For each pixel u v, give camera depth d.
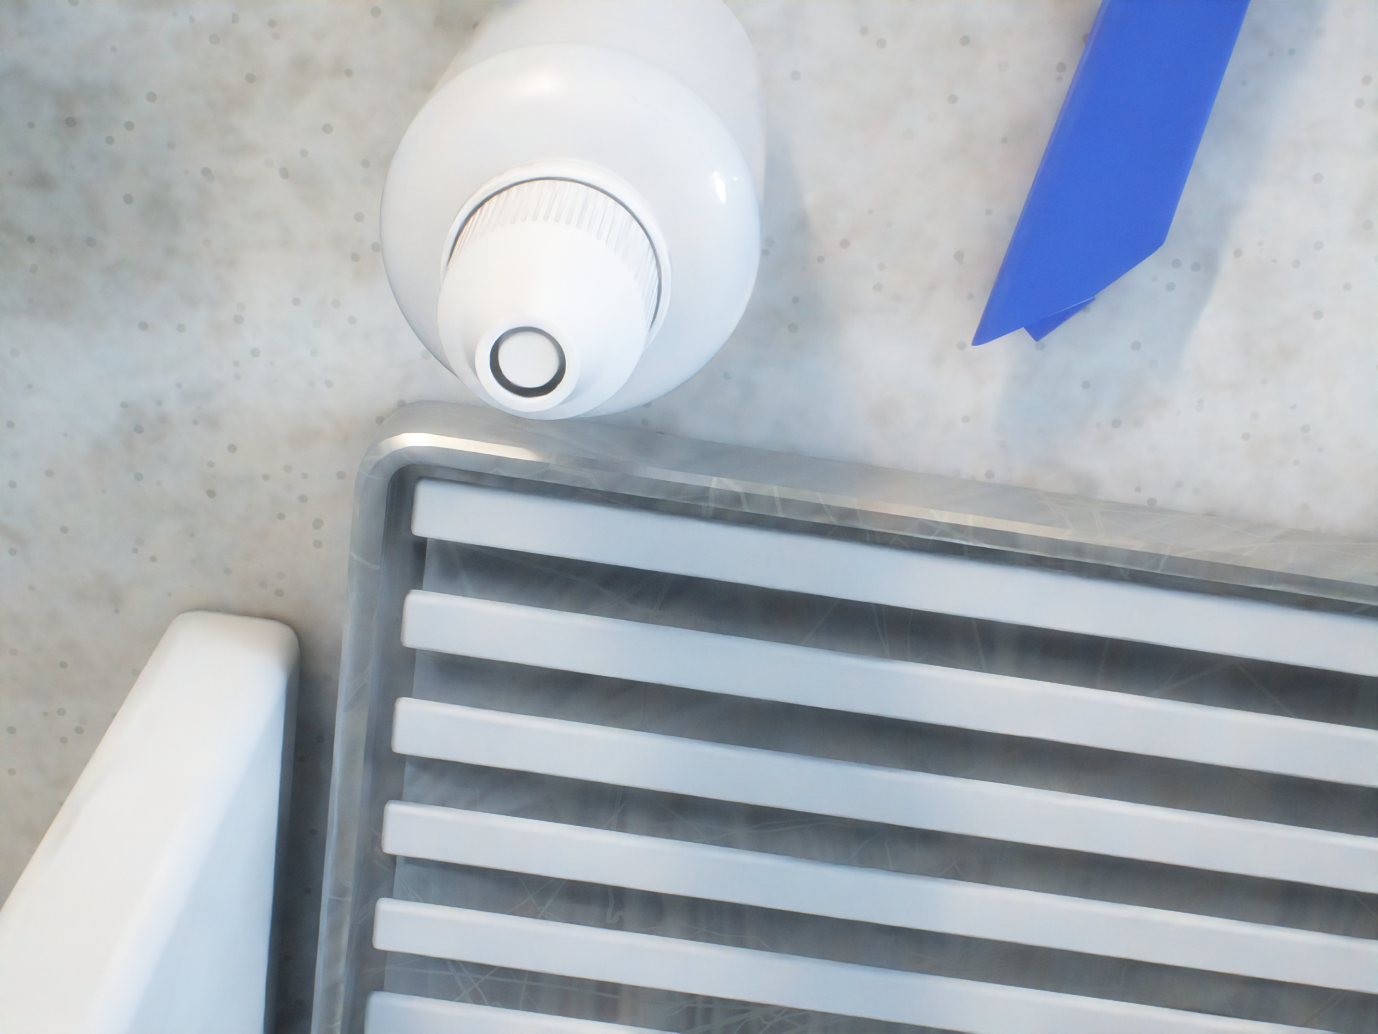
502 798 0.288
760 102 0.227
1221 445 0.264
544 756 0.271
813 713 0.280
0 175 0.254
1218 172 0.249
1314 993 0.297
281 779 0.276
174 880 0.223
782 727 0.281
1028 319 0.248
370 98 0.249
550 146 0.187
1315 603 0.271
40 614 0.280
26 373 0.265
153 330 0.262
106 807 0.231
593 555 0.259
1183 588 0.260
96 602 0.279
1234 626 0.260
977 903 0.279
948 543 0.269
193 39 0.246
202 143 0.252
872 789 0.272
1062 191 0.241
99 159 0.253
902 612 0.273
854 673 0.264
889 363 0.261
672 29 0.208
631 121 0.187
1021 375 0.261
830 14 0.242
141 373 0.265
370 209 0.254
